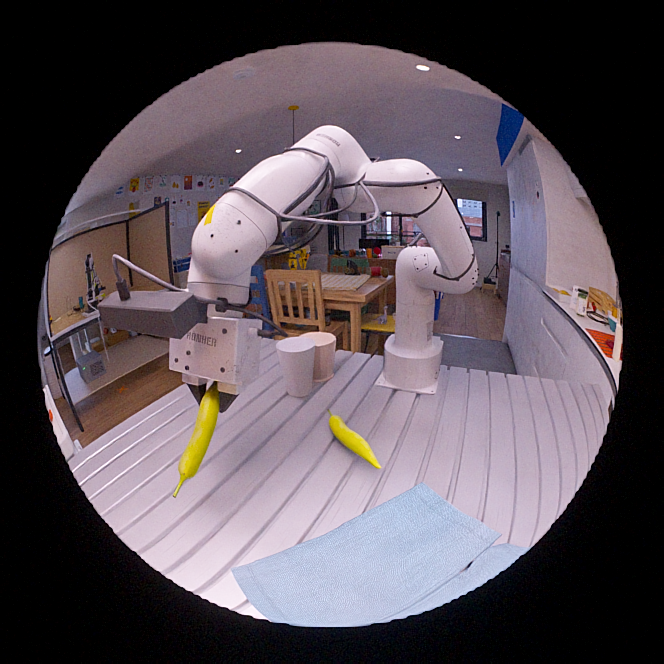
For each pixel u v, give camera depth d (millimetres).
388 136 2947
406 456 414
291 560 247
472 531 248
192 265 307
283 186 275
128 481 325
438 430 465
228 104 1254
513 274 2519
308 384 585
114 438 418
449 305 4499
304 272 1906
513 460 375
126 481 324
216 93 1027
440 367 672
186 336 318
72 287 1970
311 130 2746
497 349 2826
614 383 407
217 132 2348
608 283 1094
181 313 199
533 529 220
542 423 427
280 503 337
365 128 2687
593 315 960
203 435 305
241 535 279
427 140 2927
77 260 1965
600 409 394
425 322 563
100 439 403
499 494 305
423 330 567
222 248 258
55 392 1777
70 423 1534
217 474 380
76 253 1924
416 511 309
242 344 314
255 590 195
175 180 3650
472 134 2329
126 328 218
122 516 247
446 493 332
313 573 230
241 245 266
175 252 4048
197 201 4216
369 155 4004
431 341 594
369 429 485
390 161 347
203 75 678
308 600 188
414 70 835
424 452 418
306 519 312
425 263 499
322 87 1190
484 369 2438
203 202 4344
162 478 353
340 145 345
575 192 1001
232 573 216
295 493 368
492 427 450
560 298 1166
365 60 797
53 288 1655
